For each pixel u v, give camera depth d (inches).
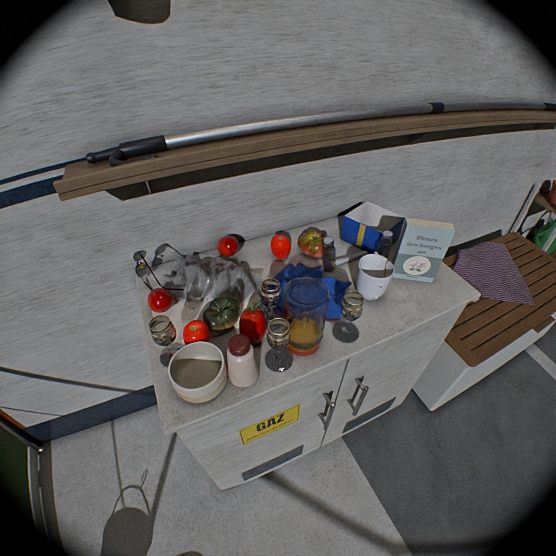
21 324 30.12
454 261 52.46
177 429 20.41
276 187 33.27
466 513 37.51
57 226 25.81
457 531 35.88
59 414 41.91
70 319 32.61
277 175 32.36
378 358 29.38
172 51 21.26
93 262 29.64
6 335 30.04
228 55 23.06
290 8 22.38
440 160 41.57
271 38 23.44
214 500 40.19
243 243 35.63
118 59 20.07
